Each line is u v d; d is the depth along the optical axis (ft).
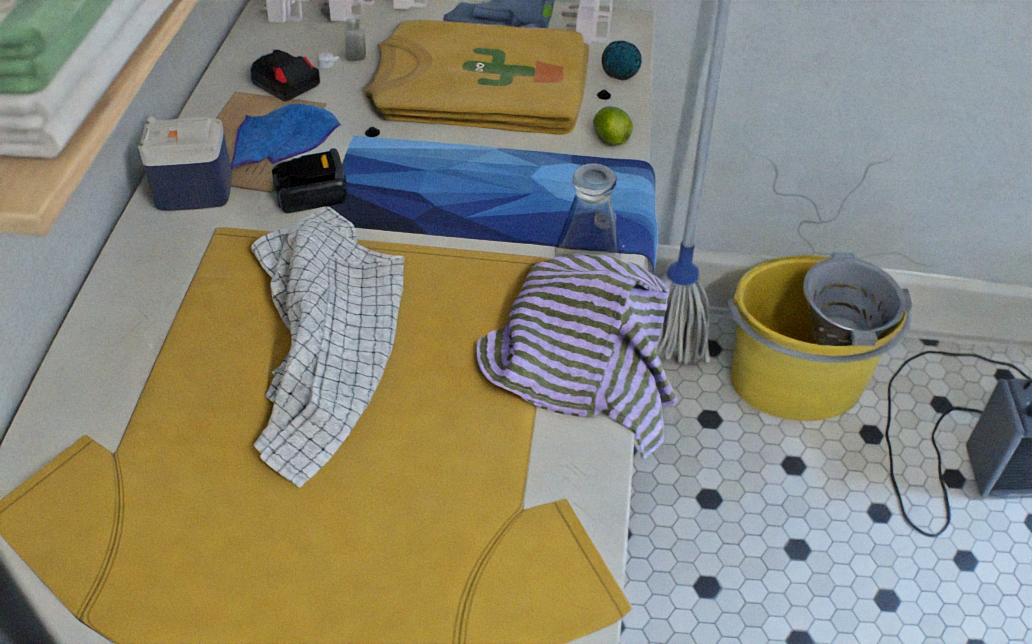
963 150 7.032
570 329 4.476
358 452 4.155
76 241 4.830
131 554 3.794
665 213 7.818
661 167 7.526
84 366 4.454
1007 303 7.890
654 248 5.211
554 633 3.617
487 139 5.588
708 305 7.720
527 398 4.323
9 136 2.342
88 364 4.462
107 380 4.402
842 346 6.964
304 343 4.294
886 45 6.560
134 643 3.537
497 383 4.334
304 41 6.265
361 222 5.111
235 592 3.703
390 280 4.719
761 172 7.433
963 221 7.466
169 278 4.839
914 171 7.225
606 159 5.477
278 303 4.634
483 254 4.944
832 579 6.712
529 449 4.185
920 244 7.680
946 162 7.126
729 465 7.365
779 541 6.925
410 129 5.643
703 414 7.684
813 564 6.794
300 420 4.074
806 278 7.324
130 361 4.480
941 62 6.576
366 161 5.442
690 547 6.898
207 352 4.505
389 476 4.078
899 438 7.527
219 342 4.546
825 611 6.545
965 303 7.954
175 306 4.714
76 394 4.343
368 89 5.766
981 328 8.116
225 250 4.952
